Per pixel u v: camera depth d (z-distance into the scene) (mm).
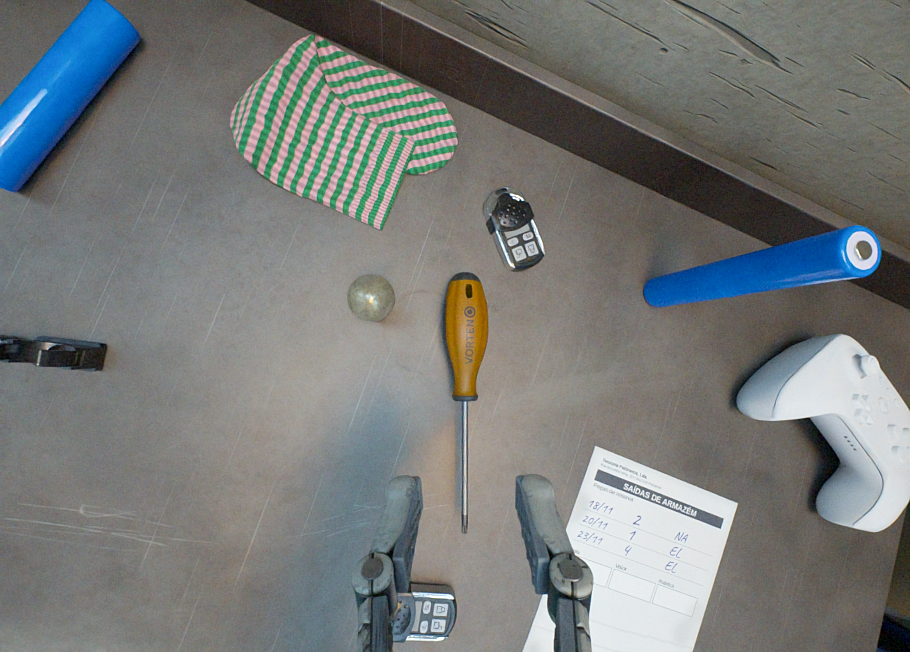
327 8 244
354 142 262
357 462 261
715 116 280
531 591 279
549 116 269
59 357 207
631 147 271
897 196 293
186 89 253
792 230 299
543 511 118
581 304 295
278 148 251
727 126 284
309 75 253
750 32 219
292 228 260
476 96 275
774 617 313
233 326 251
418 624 253
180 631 238
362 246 268
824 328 335
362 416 263
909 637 1006
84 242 238
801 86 238
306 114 255
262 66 262
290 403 255
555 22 252
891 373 345
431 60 256
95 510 233
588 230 299
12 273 231
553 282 292
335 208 263
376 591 96
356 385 263
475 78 258
